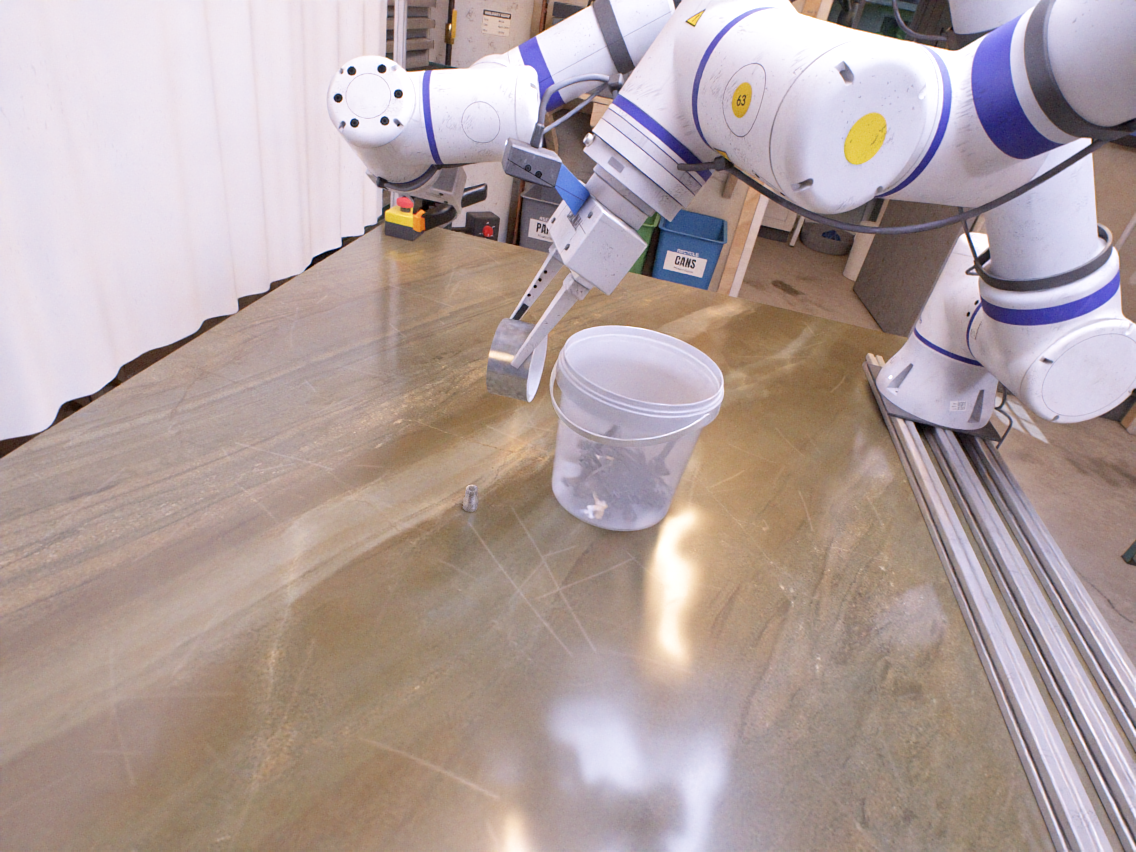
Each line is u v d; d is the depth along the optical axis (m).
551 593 0.726
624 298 1.473
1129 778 0.625
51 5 0.700
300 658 0.608
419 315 1.227
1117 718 0.716
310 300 1.200
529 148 0.528
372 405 0.962
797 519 0.915
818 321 1.568
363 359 1.063
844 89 0.376
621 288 1.520
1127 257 2.868
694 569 0.797
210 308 1.081
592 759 0.578
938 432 1.138
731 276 3.219
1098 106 0.382
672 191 0.530
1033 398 0.912
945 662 0.743
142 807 0.485
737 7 0.466
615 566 0.778
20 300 0.736
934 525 0.938
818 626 0.755
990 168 0.460
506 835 0.514
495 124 0.750
